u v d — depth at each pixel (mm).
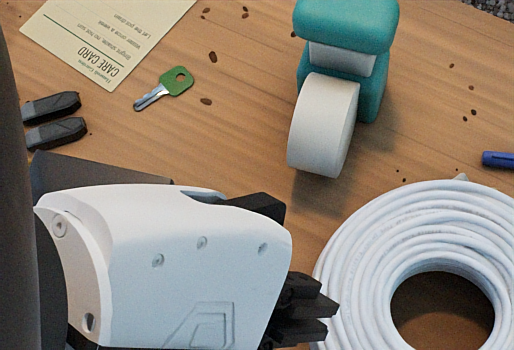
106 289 280
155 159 643
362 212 550
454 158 622
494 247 537
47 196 307
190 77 667
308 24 559
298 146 573
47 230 272
